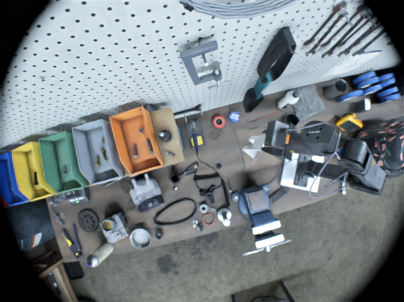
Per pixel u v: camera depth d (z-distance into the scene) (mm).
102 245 911
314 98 997
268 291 1843
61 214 969
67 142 547
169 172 983
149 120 592
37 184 598
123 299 1840
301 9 332
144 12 258
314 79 878
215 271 1860
